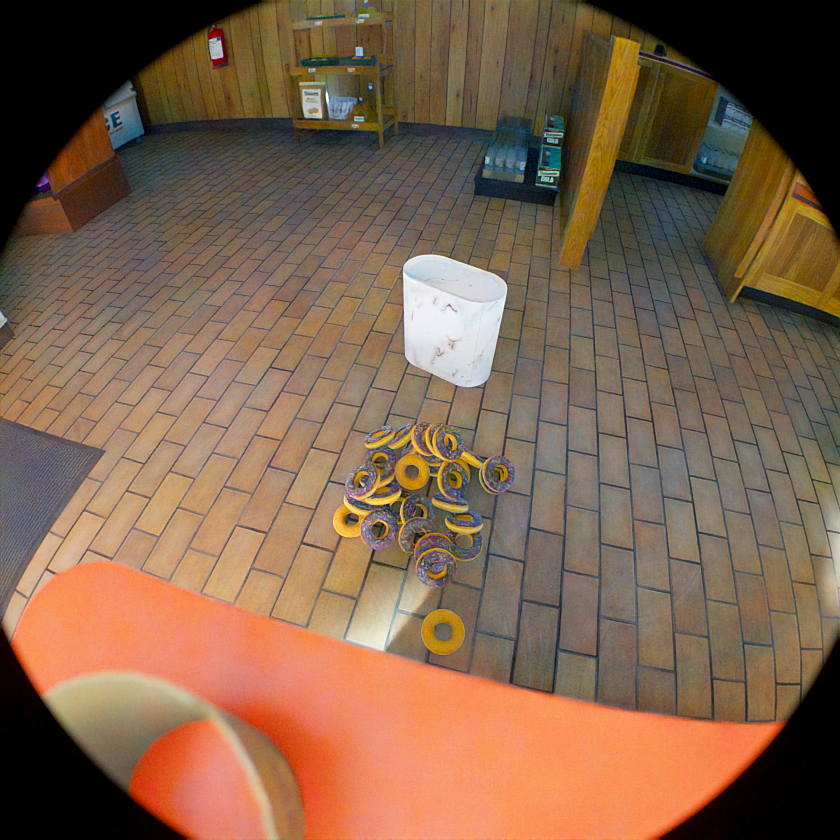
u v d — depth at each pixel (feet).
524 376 4.899
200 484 3.897
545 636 3.122
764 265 5.517
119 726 0.368
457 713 0.467
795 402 4.776
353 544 3.565
